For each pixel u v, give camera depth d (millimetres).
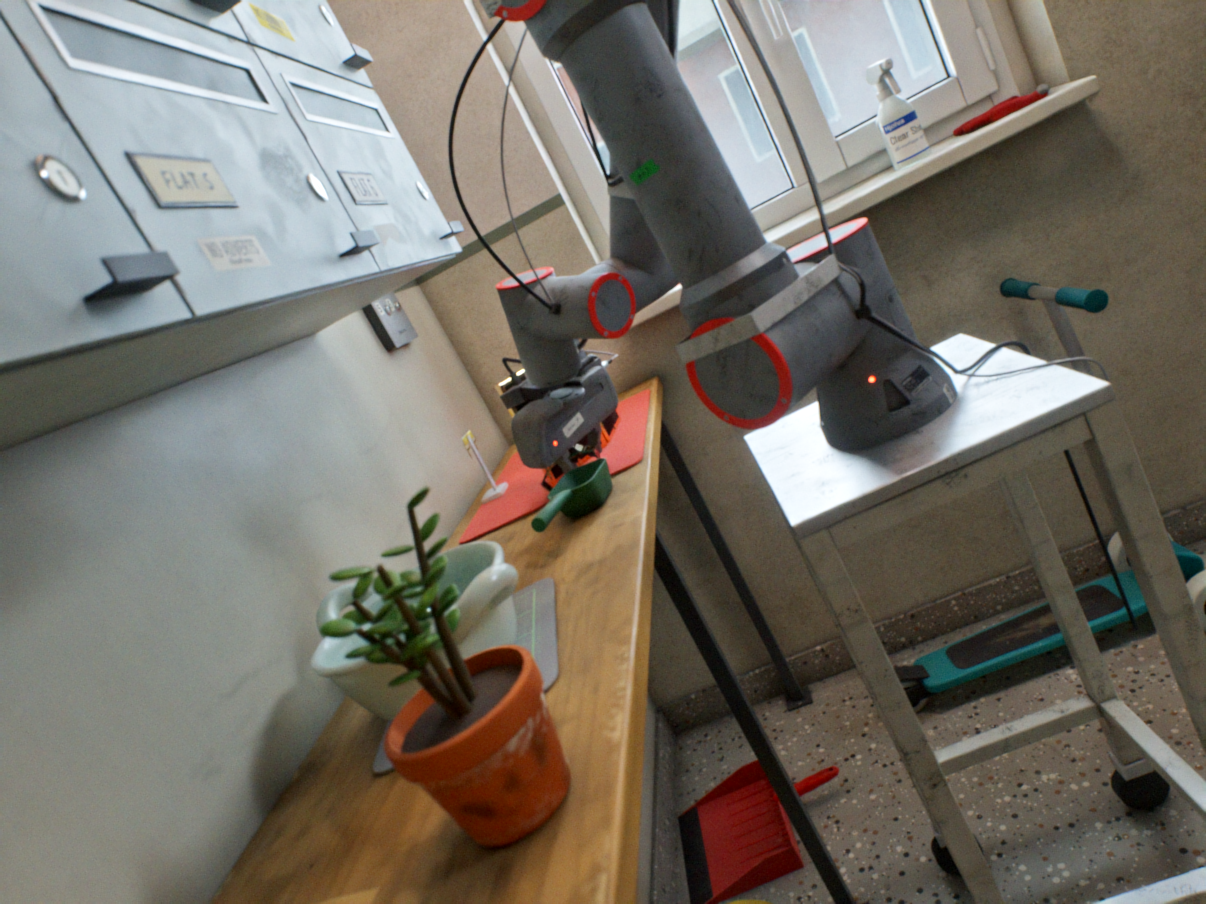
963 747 1185
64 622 608
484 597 635
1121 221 1496
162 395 813
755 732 1148
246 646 769
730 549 1763
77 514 660
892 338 831
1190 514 1630
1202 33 1398
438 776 469
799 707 1771
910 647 1776
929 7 1524
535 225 1600
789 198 1657
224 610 763
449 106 1551
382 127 1026
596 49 700
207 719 690
